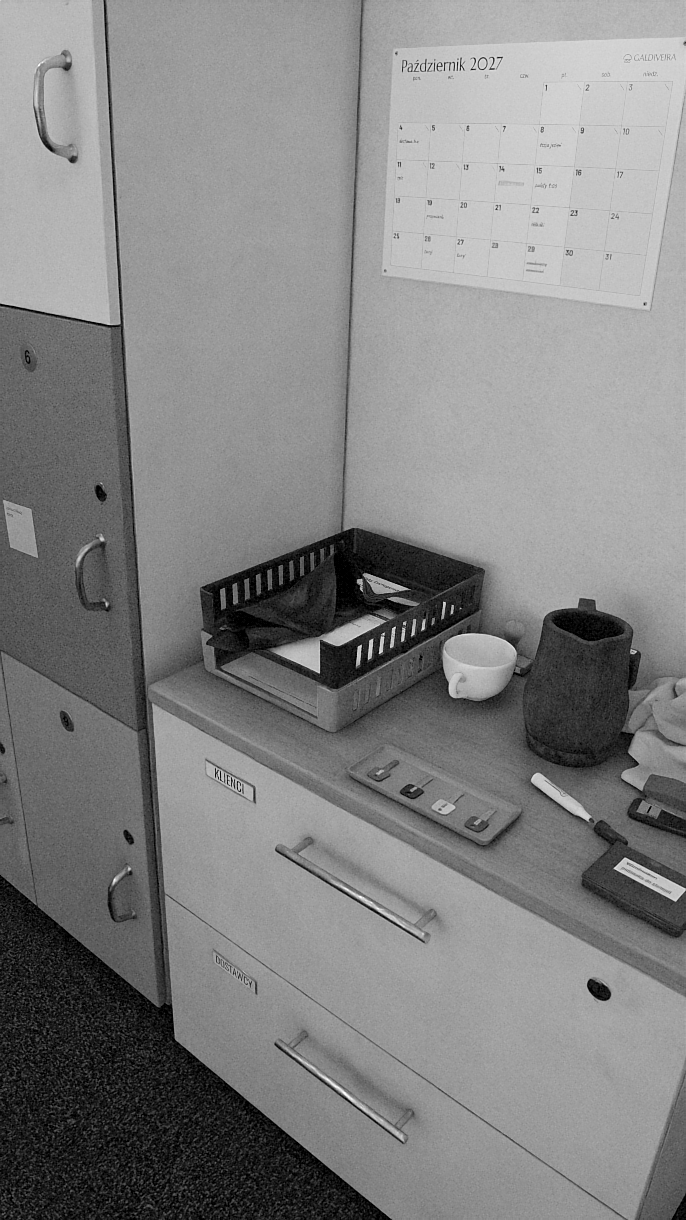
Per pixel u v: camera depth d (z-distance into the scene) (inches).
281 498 57.10
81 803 61.31
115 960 65.74
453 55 47.28
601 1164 40.21
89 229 42.63
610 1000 36.90
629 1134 38.54
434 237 51.42
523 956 39.28
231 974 55.54
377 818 42.31
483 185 48.56
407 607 54.95
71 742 59.49
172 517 50.70
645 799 41.85
